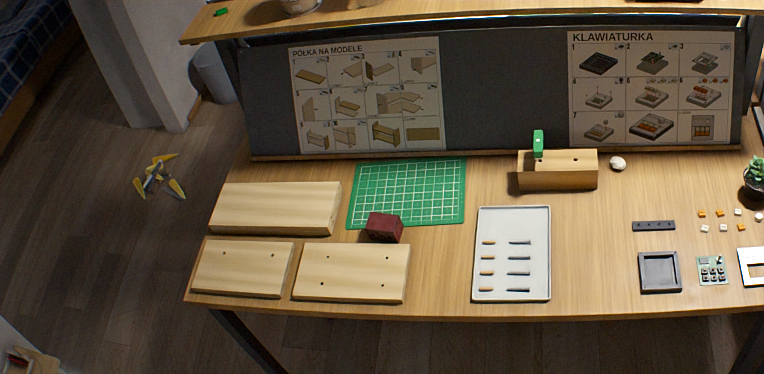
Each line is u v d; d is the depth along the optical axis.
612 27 1.497
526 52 1.512
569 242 1.413
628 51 1.517
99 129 2.770
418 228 1.436
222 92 2.803
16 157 2.620
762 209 1.475
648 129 1.586
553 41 1.505
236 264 1.325
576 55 1.517
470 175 1.551
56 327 1.889
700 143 1.603
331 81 1.517
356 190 1.511
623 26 1.497
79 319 1.938
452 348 2.005
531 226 1.440
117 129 2.764
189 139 2.697
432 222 1.445
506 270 1.356
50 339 1.842
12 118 2.702
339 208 1.474
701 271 1.351
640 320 2.085
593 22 1.562
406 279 1.338
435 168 1.563
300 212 1.418
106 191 2.449
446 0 1.313
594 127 1.581
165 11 2.480
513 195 1.507
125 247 2.223
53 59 3.139
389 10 1.293
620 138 1.592
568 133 1.585
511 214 1.463
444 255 1.385
